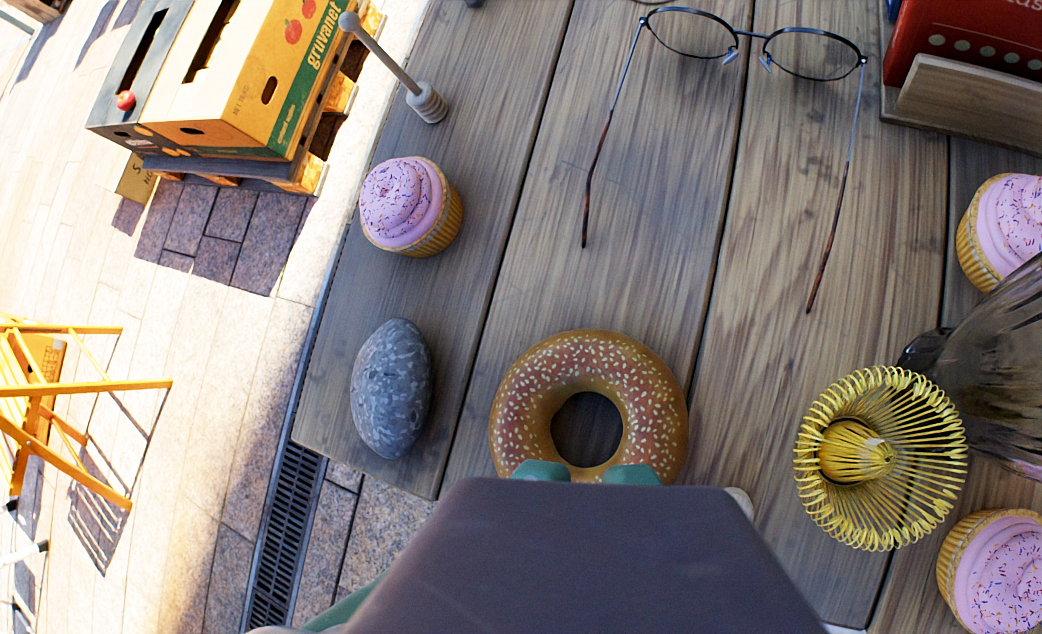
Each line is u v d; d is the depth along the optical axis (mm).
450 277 340
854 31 275
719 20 266
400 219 303
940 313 235
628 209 306
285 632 56
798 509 240
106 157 1754
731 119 294
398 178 302
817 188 268
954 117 227
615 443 282
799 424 249
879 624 210
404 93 389
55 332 1465
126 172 1682
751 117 290
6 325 1300
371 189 314
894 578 213
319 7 1243
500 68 362
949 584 179
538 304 315
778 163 279
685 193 296
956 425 135
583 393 294
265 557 1278
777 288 267
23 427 1133
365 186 316
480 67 368
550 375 269
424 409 301
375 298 358
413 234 312
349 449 341
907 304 239
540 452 267
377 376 302
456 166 357
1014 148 223
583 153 324
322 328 370
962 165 238
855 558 223
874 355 241
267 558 1277
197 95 1146
